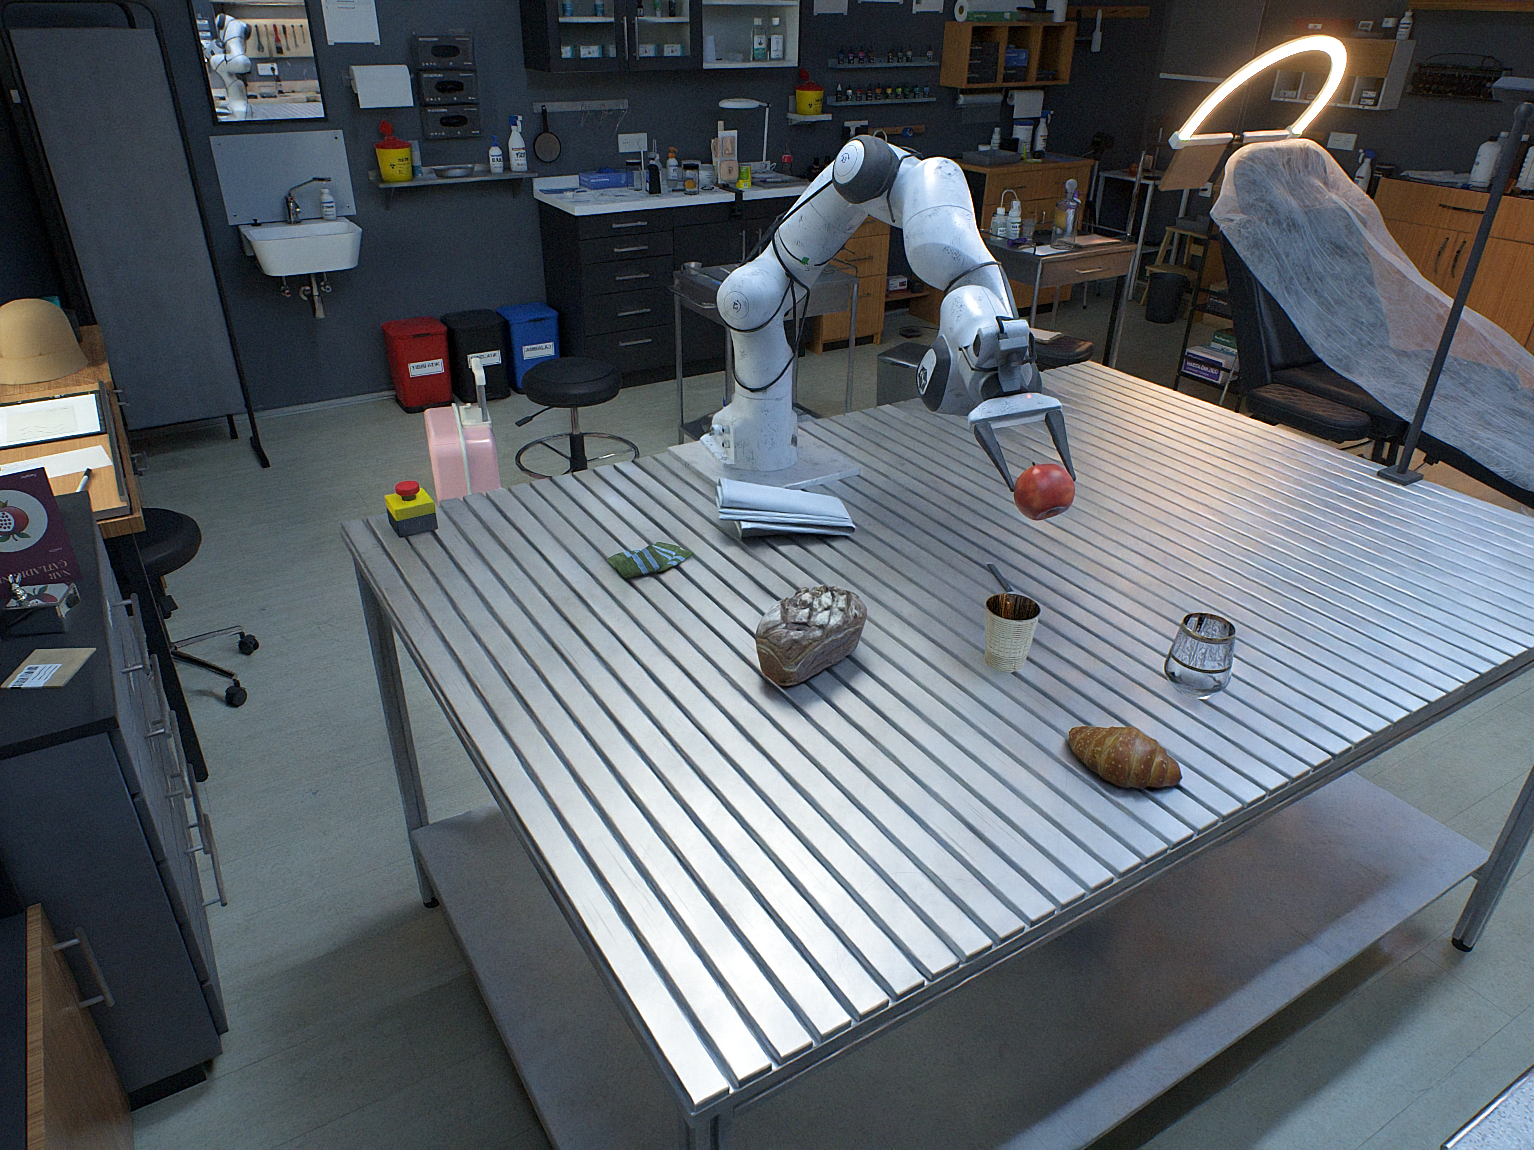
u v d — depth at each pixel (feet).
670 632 5.090
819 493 6.513
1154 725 4.492
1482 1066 6.481
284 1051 6.467
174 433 15.208
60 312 9.874
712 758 4.263
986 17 18.605
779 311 6.156
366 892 7.604
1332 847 7.058
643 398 16.784
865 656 4.929
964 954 3.418
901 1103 5.396
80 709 5.032
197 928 6.095
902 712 4.550
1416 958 7.203
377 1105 6.163
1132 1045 5.710
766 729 4.434
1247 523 6.237
